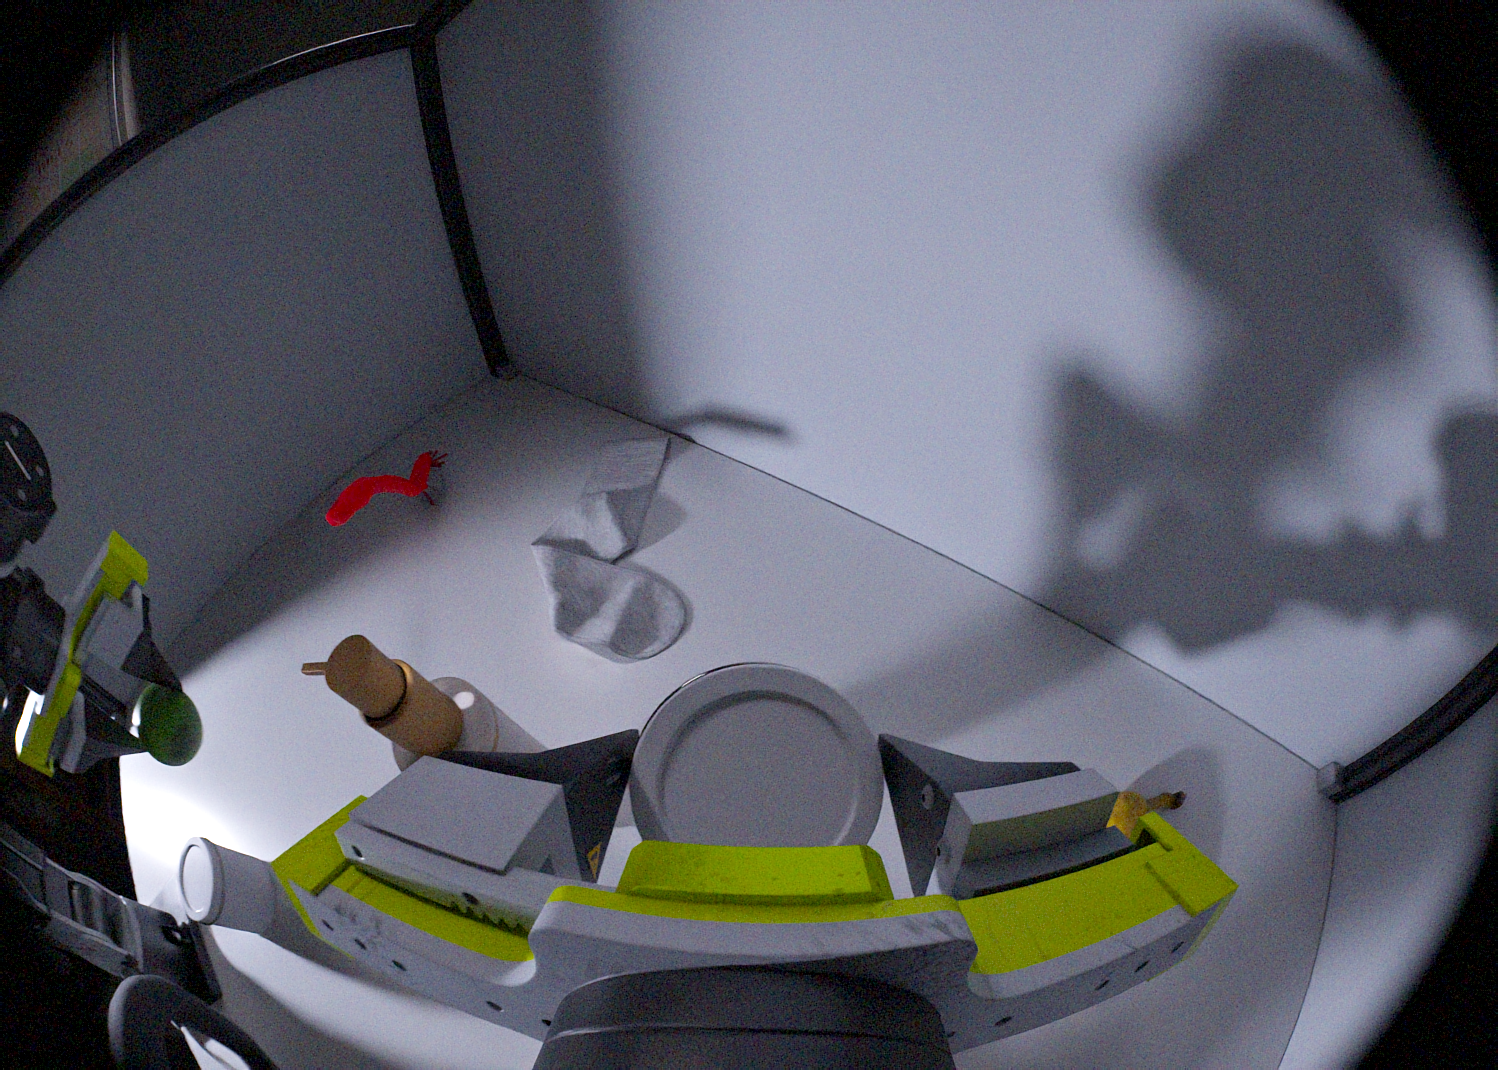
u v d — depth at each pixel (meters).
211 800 0.211
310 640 0.354
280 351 0.384
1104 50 0.087
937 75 0.157
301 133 0.237
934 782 0.088
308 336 0.412
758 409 0.440
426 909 0.051
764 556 0.416
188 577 0.347
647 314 0.441
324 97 0.226
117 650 0.084
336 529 0.469
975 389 0.291
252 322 0.328
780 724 0.130
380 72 0.261
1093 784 0.070
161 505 0.285
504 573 0.412
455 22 0.241
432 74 0.309
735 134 0.255
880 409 0.355
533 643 0.360
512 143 0.362
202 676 0.304
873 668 0.337
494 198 0.444
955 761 0.101
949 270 0.246
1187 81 0.068
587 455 0.530
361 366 0.506
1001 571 0.374
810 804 0.121
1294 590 0.172
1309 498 0.141
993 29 0.115
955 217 0.219
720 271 0.355
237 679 0.311
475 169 0.422
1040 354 0.243
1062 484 0.287
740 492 0.474
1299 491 0.147
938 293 0.262
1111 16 0.067
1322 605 0.153
